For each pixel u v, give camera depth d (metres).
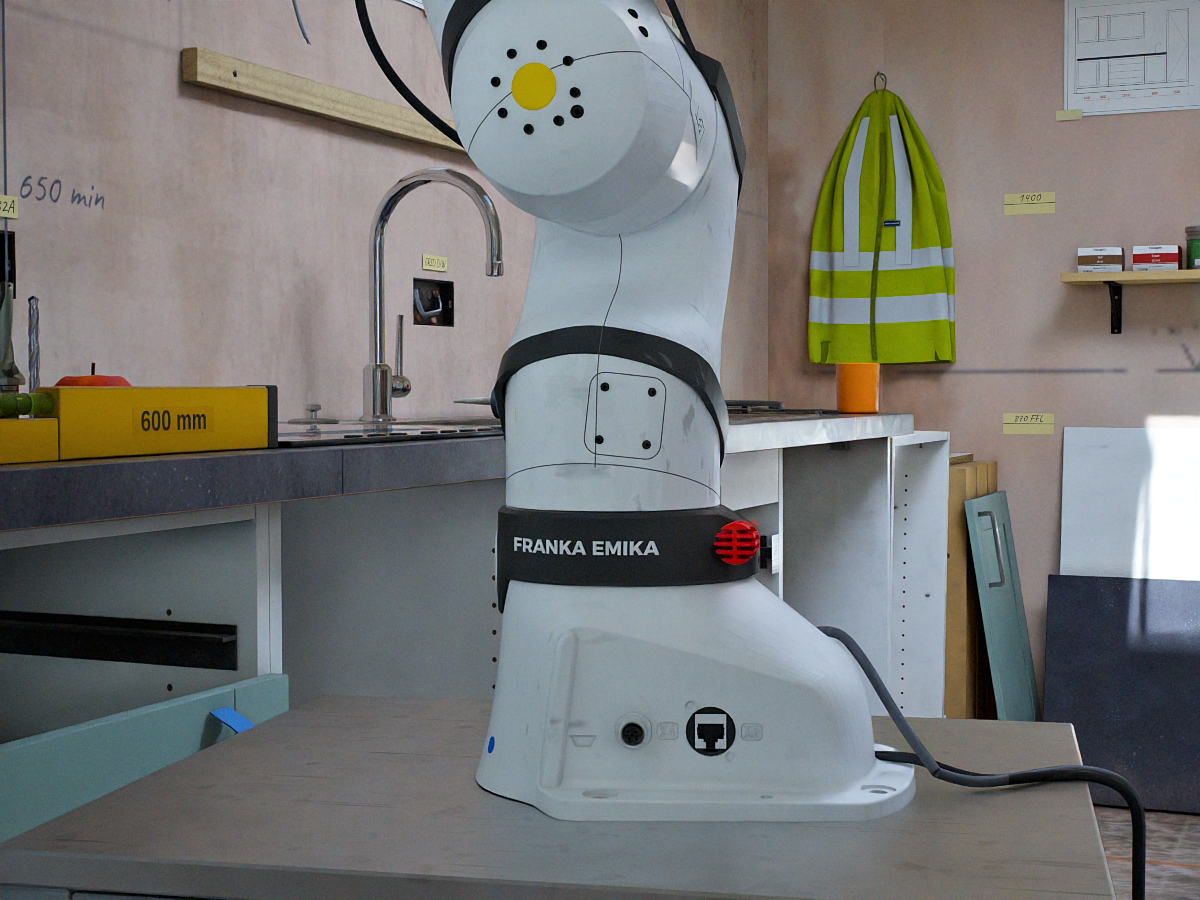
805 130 4.371
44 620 1.519
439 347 2.852
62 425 1.199
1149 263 3.928
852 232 4.269
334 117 2.512
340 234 2.572
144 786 0.871
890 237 4.233
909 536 3.792
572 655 0.821
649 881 0.702
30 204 1.974
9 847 0.756
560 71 0.755
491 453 1.684
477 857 0.738
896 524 3.803
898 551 3.803
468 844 0.759
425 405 2.811
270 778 0.888
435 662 2.053
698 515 0.847
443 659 2.049
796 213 4.387
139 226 2.150
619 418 0.832
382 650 2.082
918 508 3.782
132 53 2.134
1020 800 0.837
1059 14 4.112
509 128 0.765
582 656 0.823
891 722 1.033
